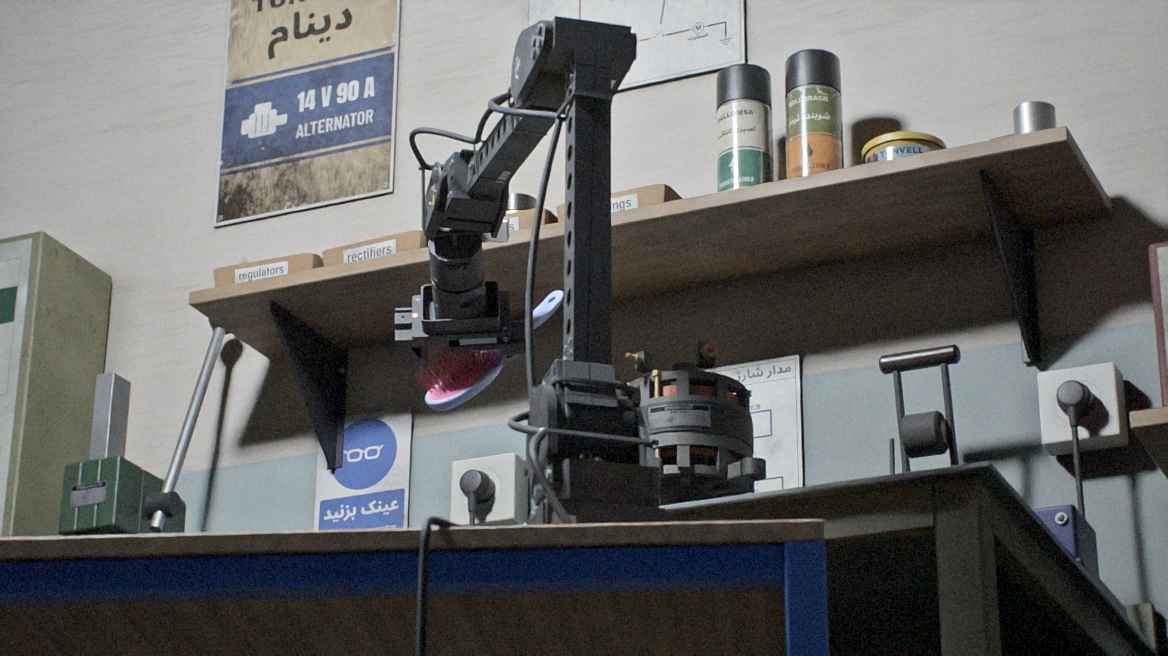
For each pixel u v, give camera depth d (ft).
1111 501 8.908
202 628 6.445
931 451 8.857
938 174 8.990
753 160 9.535
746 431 7.924
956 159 8.897
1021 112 8.924
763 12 10.287
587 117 7.010
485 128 10.661
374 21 11.102
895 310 9.540
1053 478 9.027
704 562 5.772
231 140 11.194
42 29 11.953
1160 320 8.291
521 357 10.163
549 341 10.135
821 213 9.287
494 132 8.126
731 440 7.854
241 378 10.713
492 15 10.867
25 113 11.800
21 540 5.946
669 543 5.797
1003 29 9.792
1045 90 9.619
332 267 9.873
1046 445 8.938
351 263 9.841
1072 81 9.586
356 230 10.748
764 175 9.532
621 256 9.644
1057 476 9.024
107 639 6.539
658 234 9.462
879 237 9.470
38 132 11.722
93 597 5.911
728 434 7.850
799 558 5.750
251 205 11.011
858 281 9.651
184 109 11.403
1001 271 9.417
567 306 6.844
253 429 10.588
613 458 6.596
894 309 9.543
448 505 10.042
